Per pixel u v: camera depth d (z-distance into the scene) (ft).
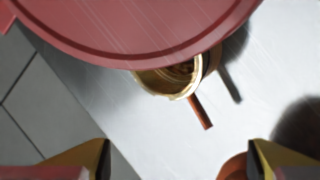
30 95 6.333
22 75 6.294
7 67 6.371
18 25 1.625
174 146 1.484
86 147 0.734
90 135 6.070
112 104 1.544
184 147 1.469
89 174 0.638
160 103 1.462
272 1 1.224
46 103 6.247
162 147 1.506
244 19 0.831
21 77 6.312
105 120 1.576
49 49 1.595
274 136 1.328
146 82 1.345
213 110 1.389
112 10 0.944
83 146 0.738
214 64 1.316
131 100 1.507
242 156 1.214
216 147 1.419
